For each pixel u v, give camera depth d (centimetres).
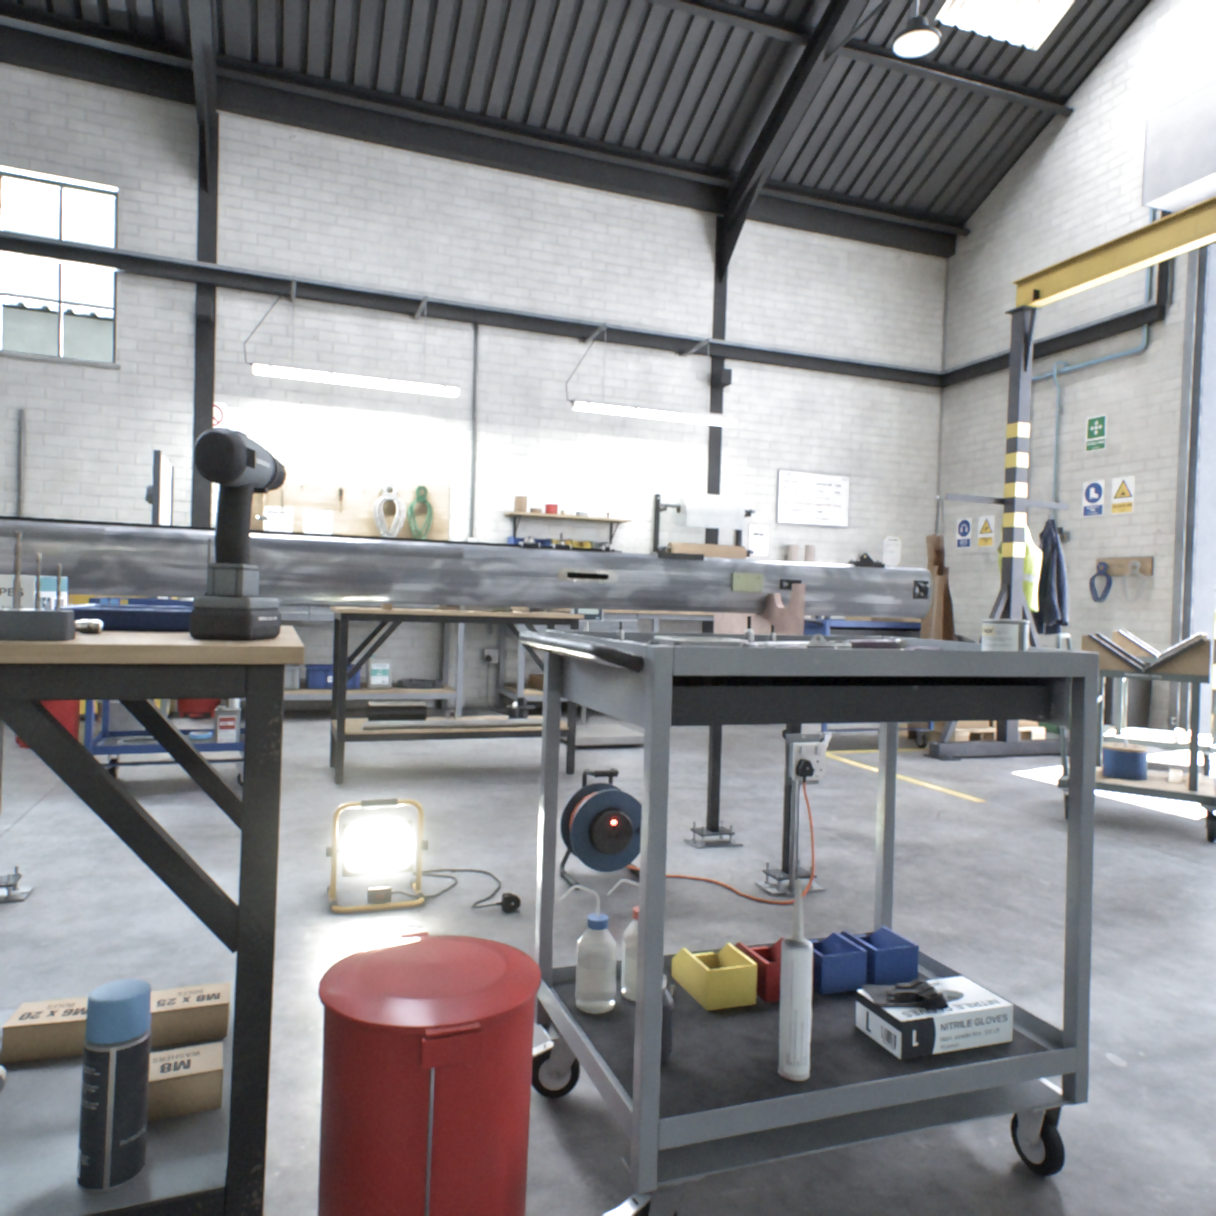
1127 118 755.9
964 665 146.9
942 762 580.3
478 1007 122.0
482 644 784.0
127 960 235.8
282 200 722.5
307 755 532.6
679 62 733.3
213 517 708.6
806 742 305.0
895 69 747.2
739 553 838.5
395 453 755.7
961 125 827.0
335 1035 122.6
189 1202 101.0
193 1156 107.5
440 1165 118.9
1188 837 406.0
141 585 258.4
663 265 837.1
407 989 124.9
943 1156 162.7
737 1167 135.0
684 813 415.2
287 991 219.7
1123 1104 182.8
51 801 404.5
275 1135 162.5
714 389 856.7
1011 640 159.3
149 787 437.0
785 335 883.2
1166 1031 215.5
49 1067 126.5
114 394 684.0
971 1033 160.2
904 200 891.0
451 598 289.5
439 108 741.3
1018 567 611.1
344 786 450.6
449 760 529.7
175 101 695.7
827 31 701.5
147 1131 112.2
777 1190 151.5
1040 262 833.7
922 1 716.1
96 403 680.1
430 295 763.7
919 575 351.2
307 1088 177.6
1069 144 809.1
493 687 788.1
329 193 734.7
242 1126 102.7
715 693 137.4
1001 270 877.6
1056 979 242.6
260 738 102.5
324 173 733.2
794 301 886.0
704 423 797.3
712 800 362.8
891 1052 157.2
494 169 781.0
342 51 692.2
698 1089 143.2
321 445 735.3
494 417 784.4
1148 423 726.6
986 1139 168.5
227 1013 135.7
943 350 948.8
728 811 422.2
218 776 150.0
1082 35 764.1
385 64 704.8
